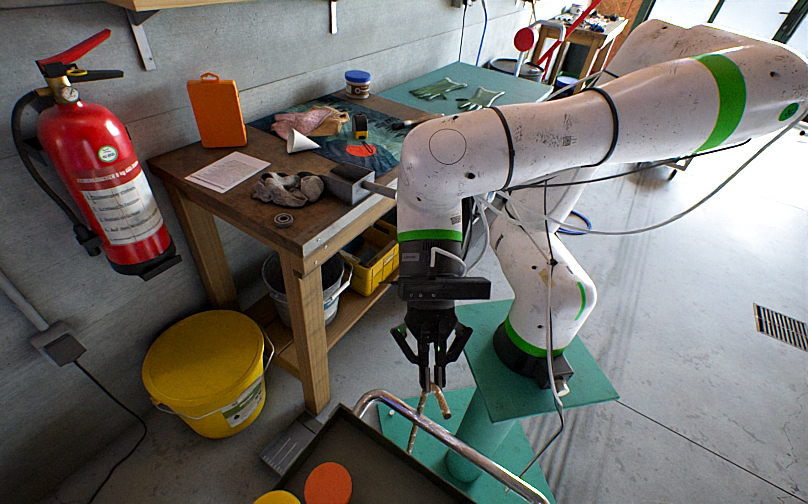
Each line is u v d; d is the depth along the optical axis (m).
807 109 0.479
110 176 0.783
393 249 1.610
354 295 1.594
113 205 0.817
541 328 0.712
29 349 0.943
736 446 1.477
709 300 2.095
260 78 1.182
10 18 0.683
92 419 1.185
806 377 1.759
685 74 0.442
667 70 0.450
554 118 0.441
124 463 1.241
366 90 1.444
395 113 1.382
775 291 2.206
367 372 1.571
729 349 1.844
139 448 1.279
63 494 1.164
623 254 2.339
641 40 0.603
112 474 1.215
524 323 0.737
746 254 2.460
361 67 1.574
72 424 1.133
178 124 1.023
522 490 0.576
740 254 2.454
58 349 0.926
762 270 2.346
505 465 1.334
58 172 0.765
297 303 0.991
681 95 0.436
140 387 1.294
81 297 0.997
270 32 1.144
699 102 0.437
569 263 0.705
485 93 1.706
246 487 1.222
